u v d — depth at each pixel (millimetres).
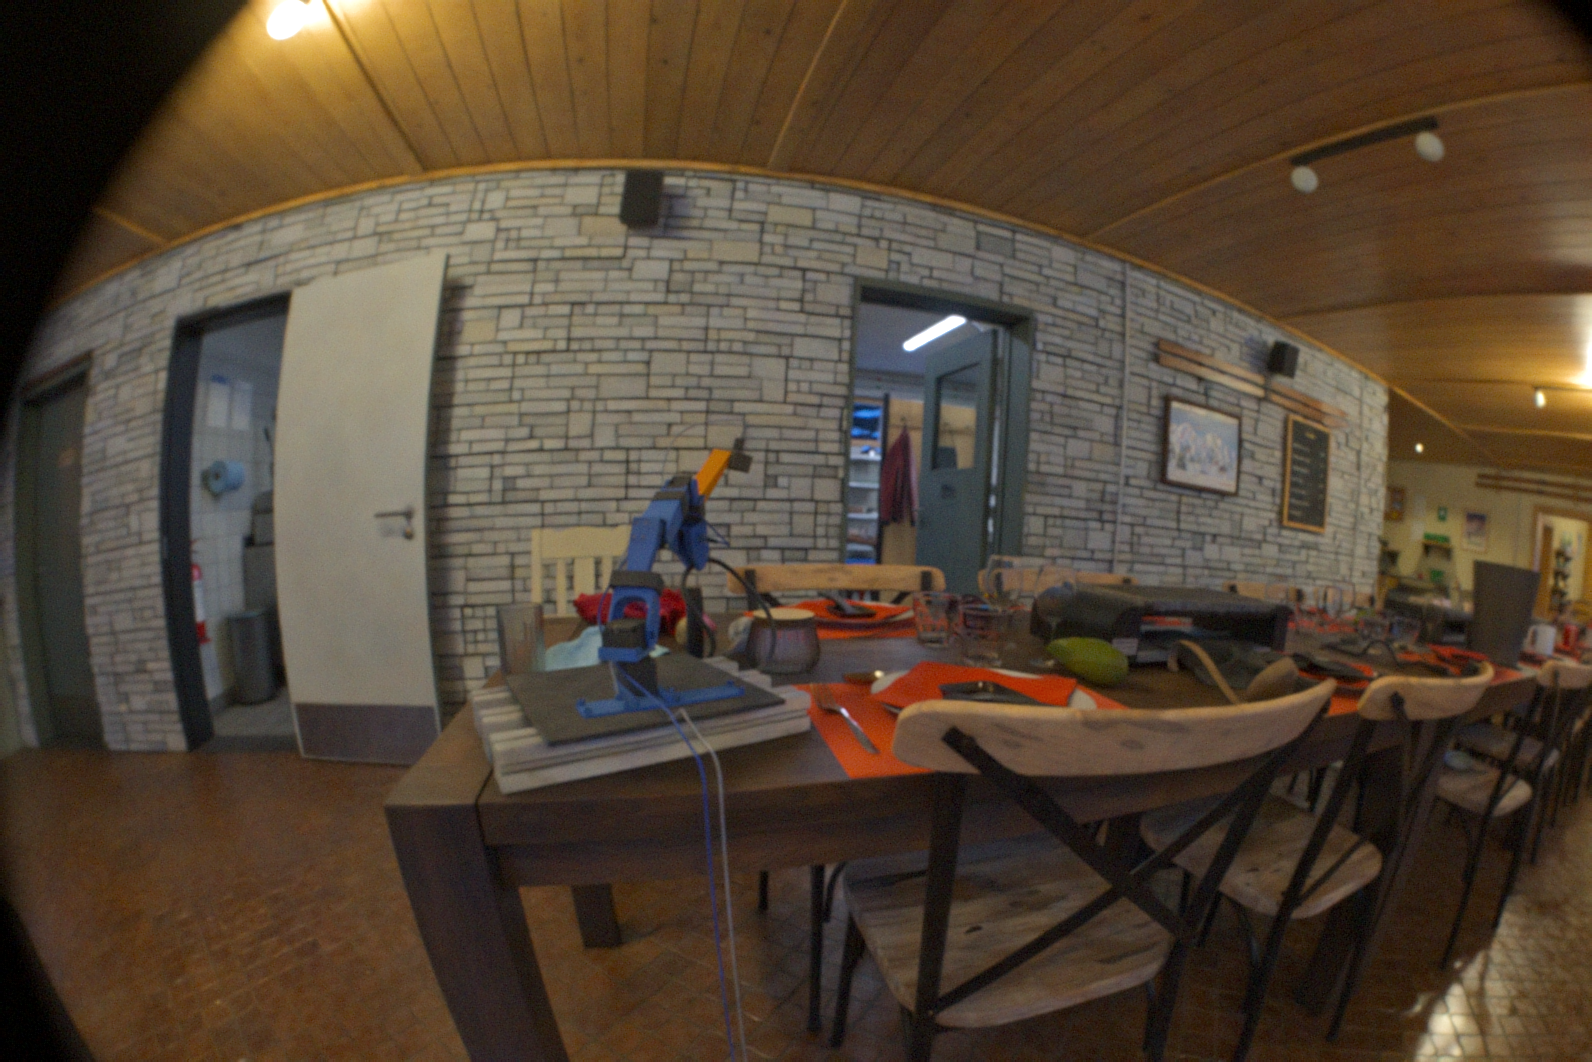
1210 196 2023
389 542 1914
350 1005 921
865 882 936
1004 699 708
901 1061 1101
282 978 898
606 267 2123
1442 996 1097
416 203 1699
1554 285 1520
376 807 1757
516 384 2115
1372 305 2638
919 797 580
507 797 454
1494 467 5547
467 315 1955
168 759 1630
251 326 2130
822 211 2354
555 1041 560
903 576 1579
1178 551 3472
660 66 1369
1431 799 1055
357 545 1879
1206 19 996
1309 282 2638
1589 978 947
